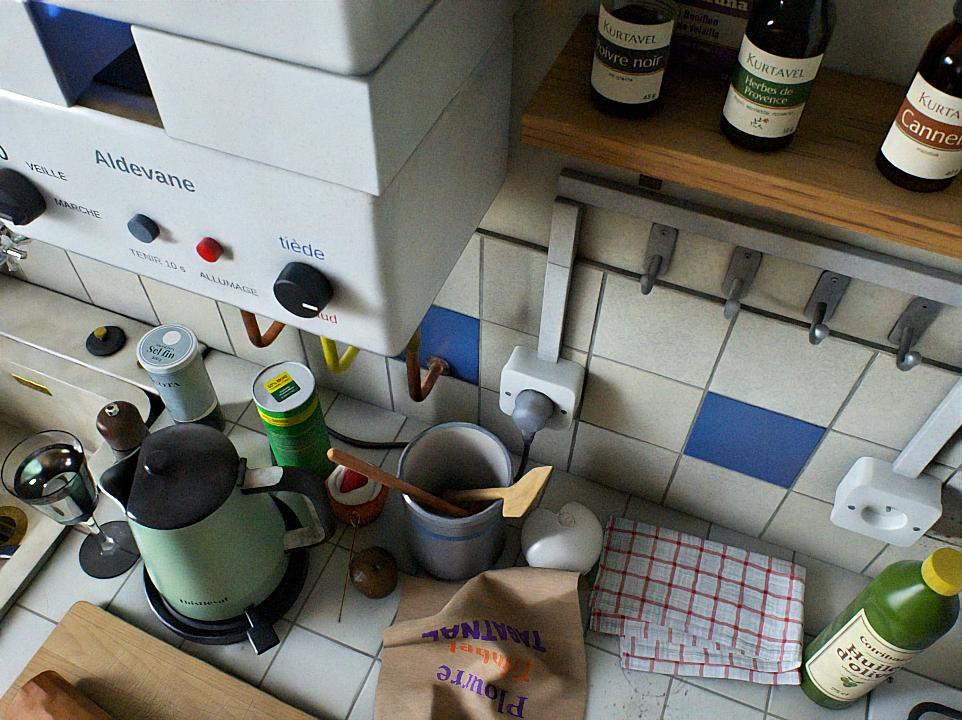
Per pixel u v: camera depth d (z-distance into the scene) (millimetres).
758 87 432
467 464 923
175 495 734
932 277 595
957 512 783
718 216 630
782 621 878
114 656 836
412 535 876
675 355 771
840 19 497
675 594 900
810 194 447
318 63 388
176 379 909
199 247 527
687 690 846
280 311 563
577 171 662
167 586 806
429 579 917
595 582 909
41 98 487
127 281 1065
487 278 791
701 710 833
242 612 855
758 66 425
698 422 832
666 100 493
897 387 694
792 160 459
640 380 817
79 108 486
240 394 1070
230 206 496
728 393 782
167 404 953
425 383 906
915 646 678
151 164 494
